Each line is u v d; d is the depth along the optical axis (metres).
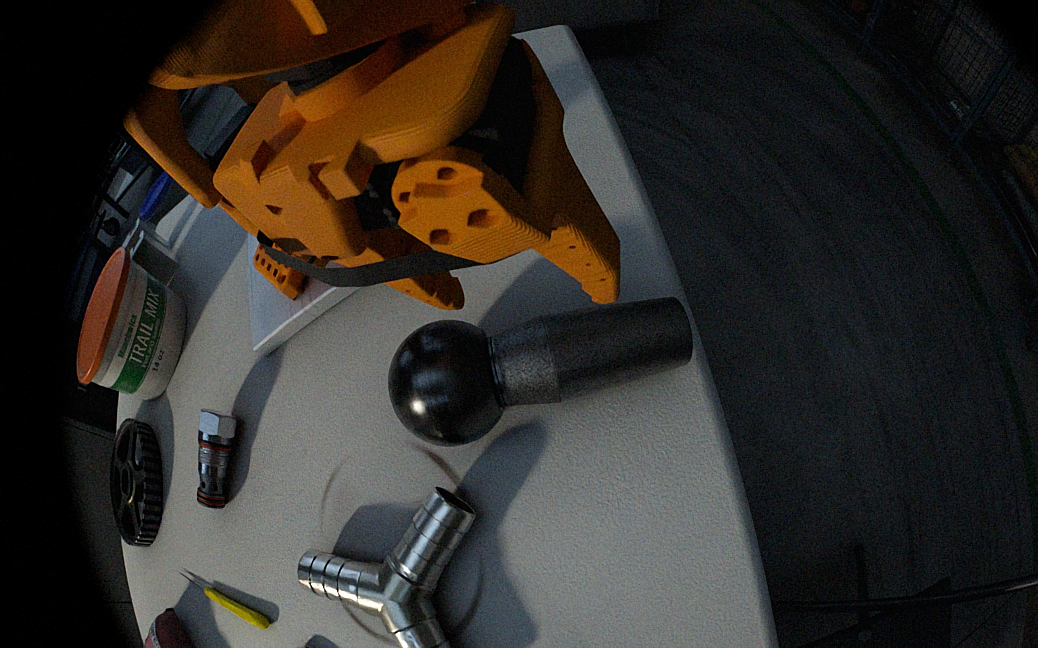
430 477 0.211
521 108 0.071
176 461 0.219
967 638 0.720
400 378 0.167
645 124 1.214
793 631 0.805
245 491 0.212
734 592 0.188
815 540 0.861
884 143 1.192
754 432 0.939
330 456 0.216
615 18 1.112
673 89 1.267
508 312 0.234
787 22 1.456
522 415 0.218
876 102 1.268
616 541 0.199
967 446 0.884
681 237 1.085
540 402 0.193
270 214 0.068
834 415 0.938
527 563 0.197
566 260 0.107
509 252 0.082
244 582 0.194
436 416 0.167
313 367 0.232
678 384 0.218
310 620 0.189
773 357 0.985
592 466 0.209
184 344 0.248
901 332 0.986
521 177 0.075
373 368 0.229
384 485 0.210
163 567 0.194
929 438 0.902
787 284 1.036
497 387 0.182
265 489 0.212
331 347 0.235
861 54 1.362
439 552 0.178
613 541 0.199
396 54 0.052
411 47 0.055
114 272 0.165
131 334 0.180
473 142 0.059
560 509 0.204
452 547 0.182
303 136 0.051
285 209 0.057
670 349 0.191
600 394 0.219
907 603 0.388
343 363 0.231
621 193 0.253
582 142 0.267
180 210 0.307
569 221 0.090
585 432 0.214
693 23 1.424
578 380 0.185
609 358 0.185
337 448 0.217
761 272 1.048
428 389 0.164
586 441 0.213
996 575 0.761
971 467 0.866
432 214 0.064
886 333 0.987
